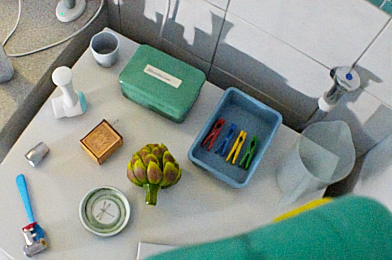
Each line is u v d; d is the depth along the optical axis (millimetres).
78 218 801
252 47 854
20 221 785
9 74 858
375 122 833
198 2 819
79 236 789
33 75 884
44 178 821
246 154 864
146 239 801
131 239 798
